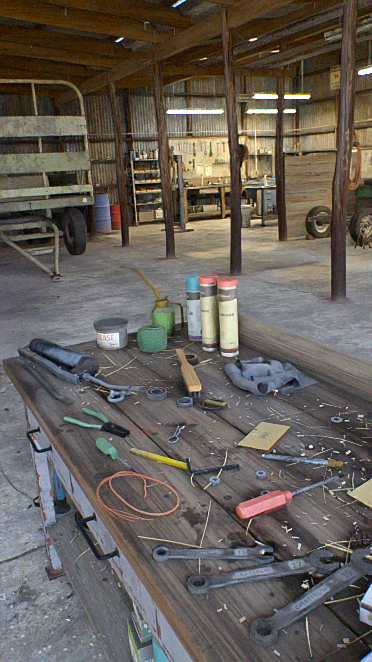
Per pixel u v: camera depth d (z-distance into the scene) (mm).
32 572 1903
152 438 1142
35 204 8199
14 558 1985
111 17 7032
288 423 1173
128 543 824
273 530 833
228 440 1114
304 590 712
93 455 1086
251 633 641
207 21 6341
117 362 1607
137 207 13588
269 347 1569
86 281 6983
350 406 1236
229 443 1102
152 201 13544
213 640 647
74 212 8917
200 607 696
